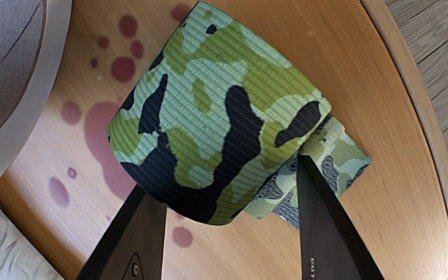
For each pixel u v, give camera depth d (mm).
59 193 143
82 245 152
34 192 143
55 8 102
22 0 91
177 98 76
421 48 861
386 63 123
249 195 91
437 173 140
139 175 81
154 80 82
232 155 78
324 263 72
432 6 812
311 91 75
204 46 74
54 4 100
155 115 79
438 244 151
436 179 139
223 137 76
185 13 118
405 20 836
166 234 148
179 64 77
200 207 84
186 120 76
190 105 75
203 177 79
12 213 148
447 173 138
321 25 119
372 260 52
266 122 76
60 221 148
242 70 71
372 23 119
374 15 117
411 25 840
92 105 130
